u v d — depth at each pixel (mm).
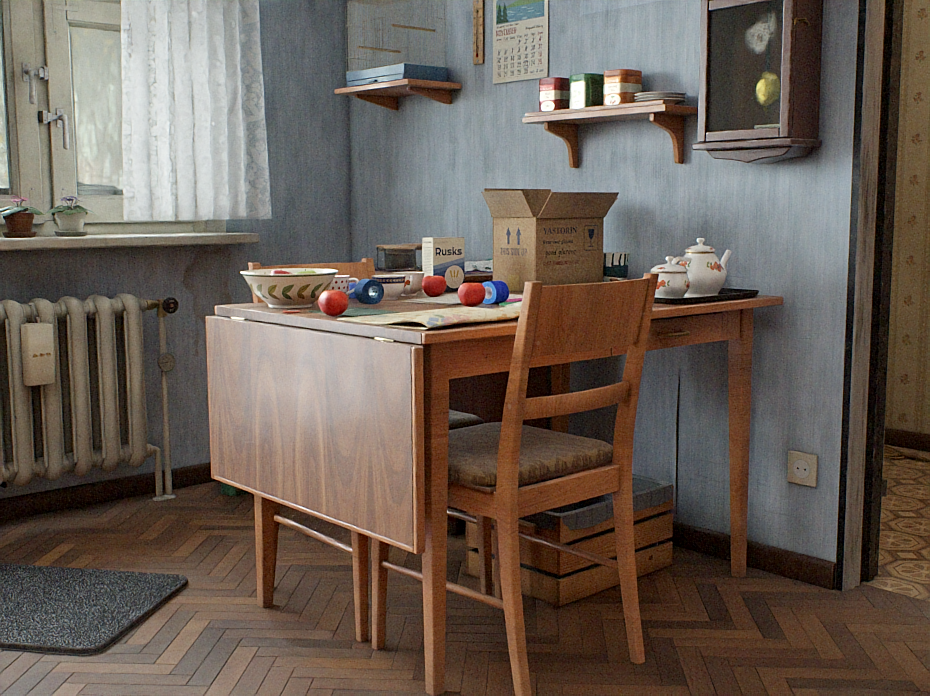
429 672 2215
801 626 2574
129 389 3555
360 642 2487
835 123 2702
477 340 2208
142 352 3573
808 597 2758
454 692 2228
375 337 2143
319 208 4164
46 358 3303
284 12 3985
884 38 2683
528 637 2511
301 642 2489
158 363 3645
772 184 2851
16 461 3334
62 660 2395
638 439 3269
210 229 3994
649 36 3106
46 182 3607
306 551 3147
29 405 3345
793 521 2893
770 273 2879
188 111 3502
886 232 2755
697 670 2329
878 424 2821
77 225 3480
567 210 2983
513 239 3018
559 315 2071
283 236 4071
